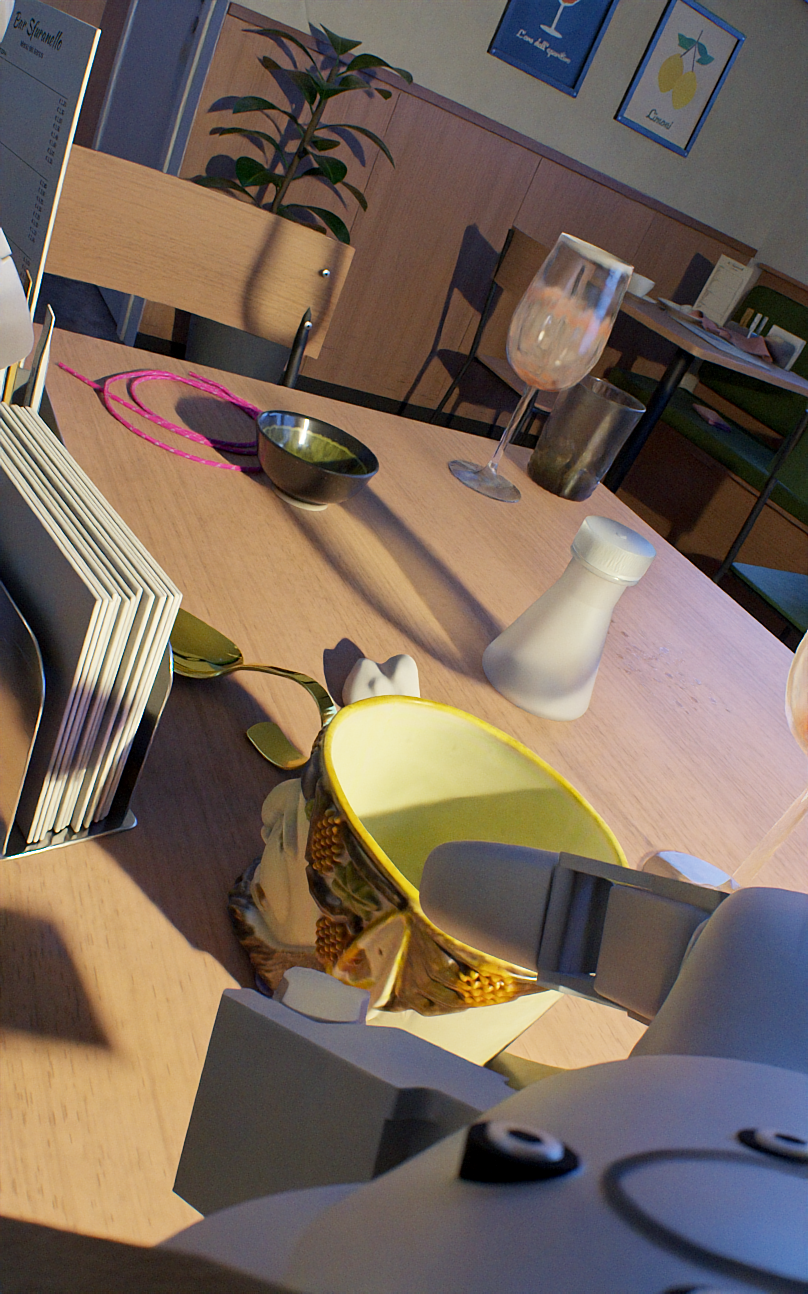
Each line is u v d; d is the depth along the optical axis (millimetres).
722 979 95
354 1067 104
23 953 270
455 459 827
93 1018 262
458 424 3557
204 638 431
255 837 344
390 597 550
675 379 2915
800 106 3319
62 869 300
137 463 565
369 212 2918
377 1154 98
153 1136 241
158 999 275
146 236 1121
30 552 282
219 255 1161
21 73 506
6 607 281
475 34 2719
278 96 2604
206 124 2574
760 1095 55
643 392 3424
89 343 701
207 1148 115
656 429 3400
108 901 296
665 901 157
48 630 277
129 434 595
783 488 2905
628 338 3652
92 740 293
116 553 276
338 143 2587
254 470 622
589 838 293
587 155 3109
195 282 1172
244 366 2616
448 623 552
